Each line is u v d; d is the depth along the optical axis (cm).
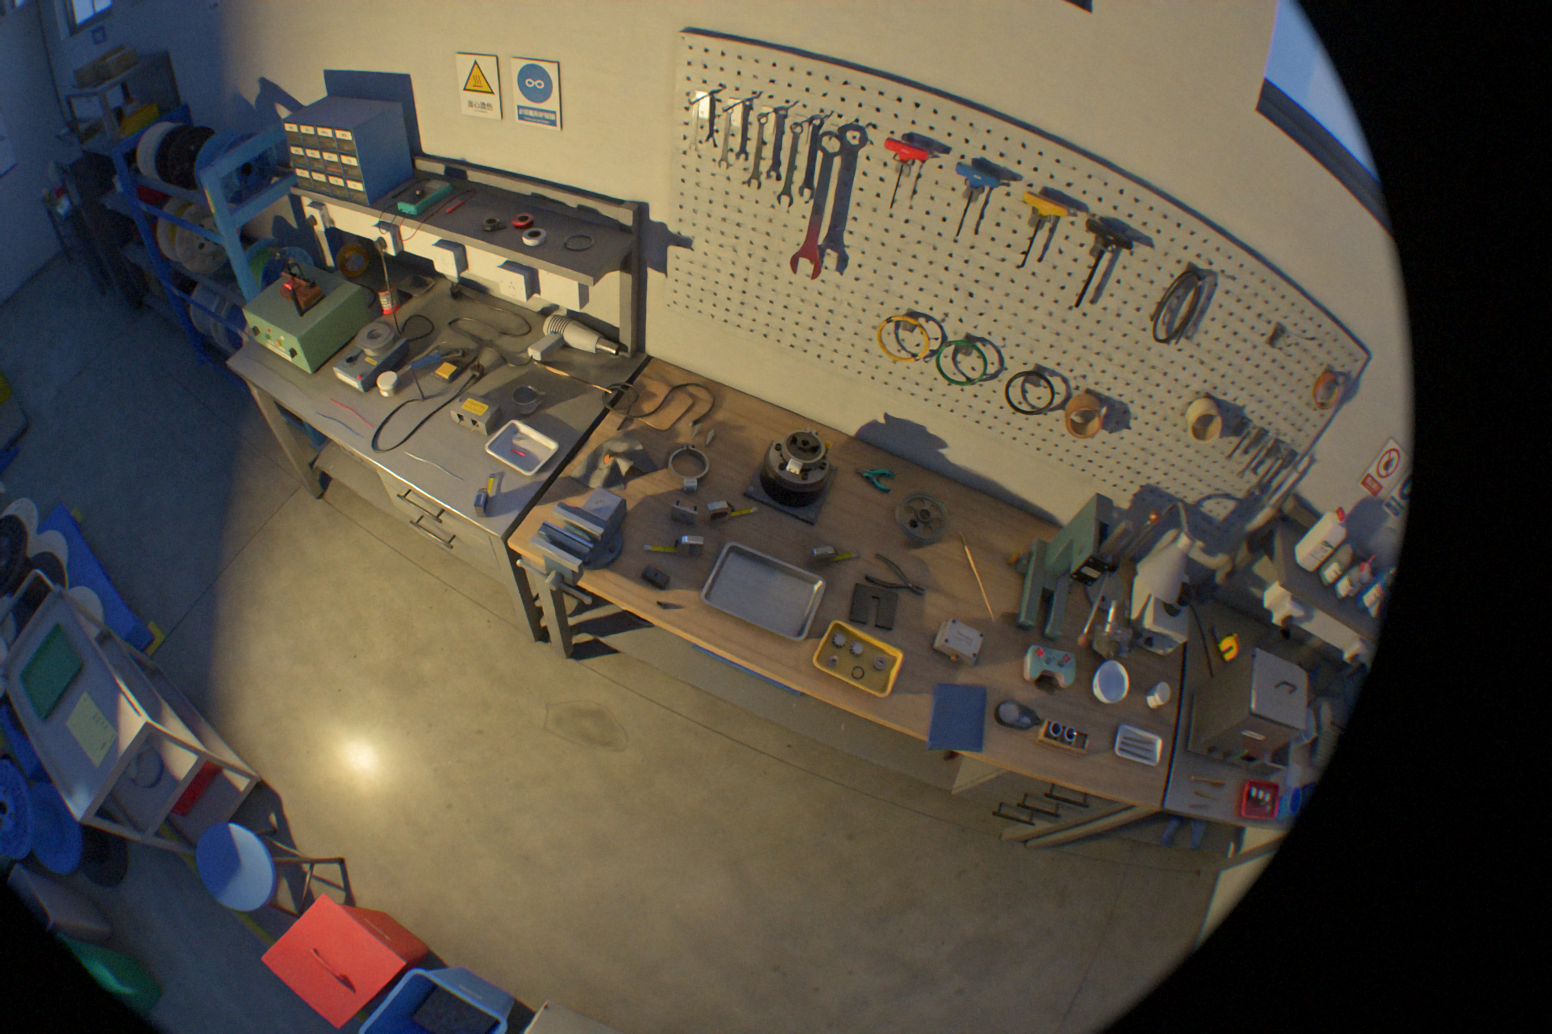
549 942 144.7
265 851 122.3
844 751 174.6
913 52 100.0
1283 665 82.0
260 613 219.4
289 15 169.1
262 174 209.1
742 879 160.6
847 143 119.2
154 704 145.1
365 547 244.1
